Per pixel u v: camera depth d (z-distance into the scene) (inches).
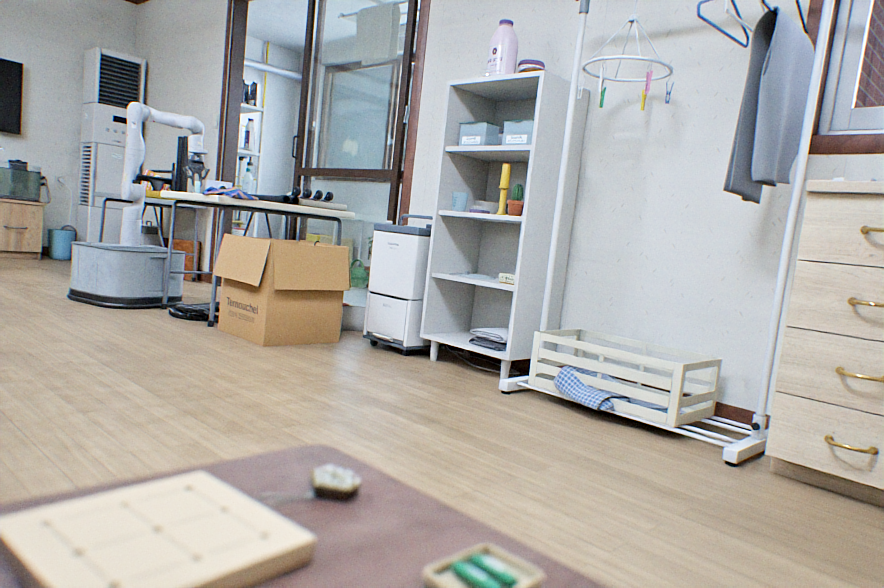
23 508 21.33
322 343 118.14
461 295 118.26
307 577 18.99
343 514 23.30
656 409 86.34
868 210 64.11
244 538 19.41
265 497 24.00
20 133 207.01
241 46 186.60
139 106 134.48
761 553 51.62
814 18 82.92
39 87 211.52
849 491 67.50
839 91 84.97
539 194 99.15
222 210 121.04
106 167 216.04
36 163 213.87
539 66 107.28
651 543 51.07
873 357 63.75
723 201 90.60
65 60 215.59
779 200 85.71
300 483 25.59
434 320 114.12
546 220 101.43
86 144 218.27
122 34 226.55
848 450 65.16
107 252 129.57
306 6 215.09
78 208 220.98
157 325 118.05
